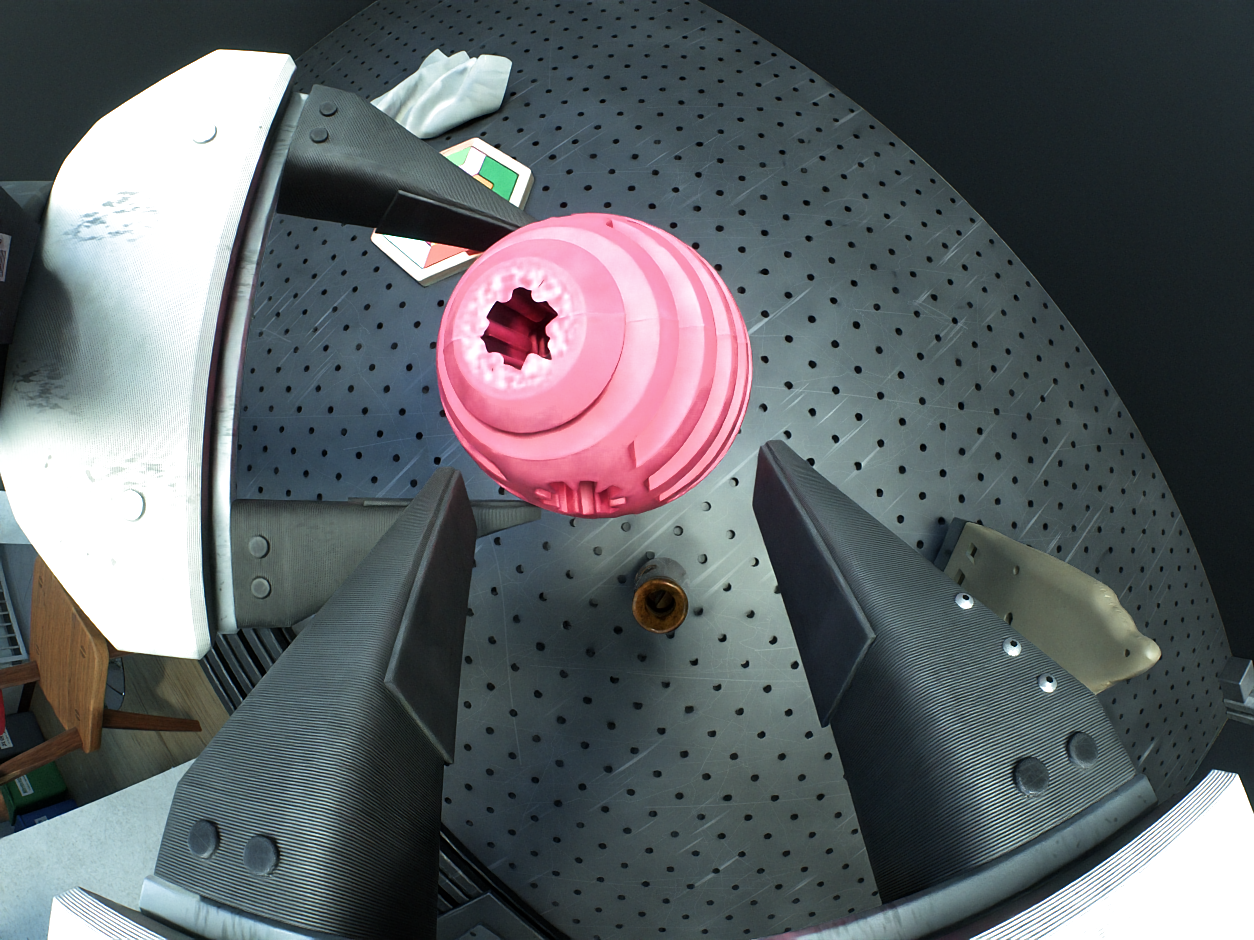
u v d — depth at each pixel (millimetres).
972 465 348
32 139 203
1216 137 125
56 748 561
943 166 360
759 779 335
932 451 351
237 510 82
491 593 357
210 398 80
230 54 65
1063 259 315
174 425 69
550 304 86
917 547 353
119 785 1071
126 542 62
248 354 388
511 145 393
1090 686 155
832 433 356
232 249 76
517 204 373
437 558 75
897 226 369
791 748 336
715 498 356
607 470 103
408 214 114
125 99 282
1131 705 316
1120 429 342
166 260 65
